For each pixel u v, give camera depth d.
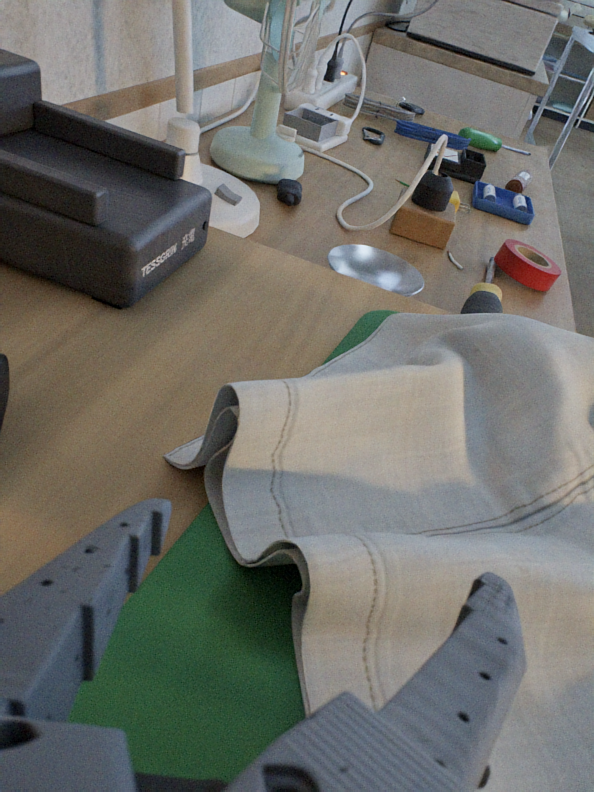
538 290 0.567
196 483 0.222
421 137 0.902
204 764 0.148
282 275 0.367
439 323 0.302
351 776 0.060
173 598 0.180
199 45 0.658
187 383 0.266
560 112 6.353
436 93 1.547
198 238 0.344
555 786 0.160
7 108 0.318
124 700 0.155
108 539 0.109
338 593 0.159
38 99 0.337
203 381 0.270
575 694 0.183
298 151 0.651
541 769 0.164
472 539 0.190
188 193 0.328
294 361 0.299
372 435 0.230
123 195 0.306
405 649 0.177
